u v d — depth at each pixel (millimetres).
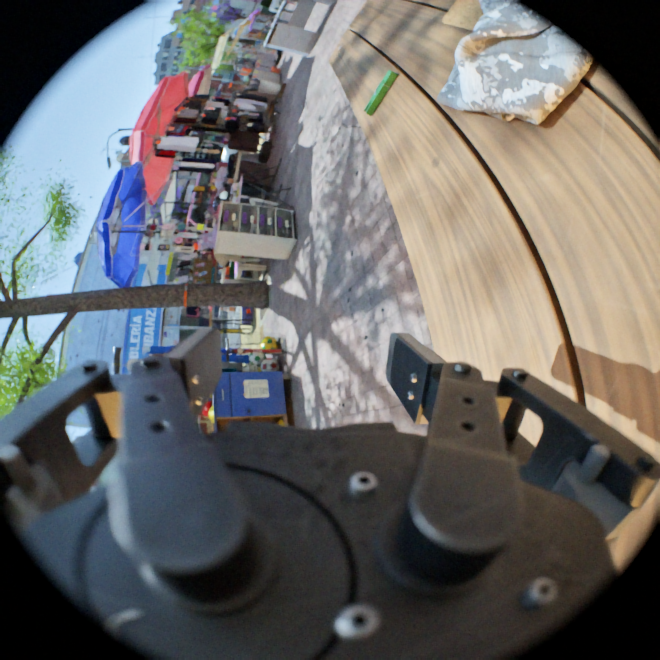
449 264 198
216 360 103
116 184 2349
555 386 120
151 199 4326
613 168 74
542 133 110
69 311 2463
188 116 3263
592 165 86
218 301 3615
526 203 133
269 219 2632
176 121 3282
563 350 117
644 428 65
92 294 2692
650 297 68
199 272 5173
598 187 86
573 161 96
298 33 2543
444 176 196
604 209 86
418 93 208
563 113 90
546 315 128
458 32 137
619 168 70
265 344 3042
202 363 86
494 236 159
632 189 66
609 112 60
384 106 264
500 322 158
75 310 2543
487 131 149
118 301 2892
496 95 111
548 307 126
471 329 180
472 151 168
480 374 70
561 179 107
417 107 213
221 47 5693
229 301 3691
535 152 119
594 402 96
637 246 72
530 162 124
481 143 157
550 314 125
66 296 2483
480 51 105
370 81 288
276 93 4401
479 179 164
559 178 108
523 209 136
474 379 66
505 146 139
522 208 137
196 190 5250
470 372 71
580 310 108
